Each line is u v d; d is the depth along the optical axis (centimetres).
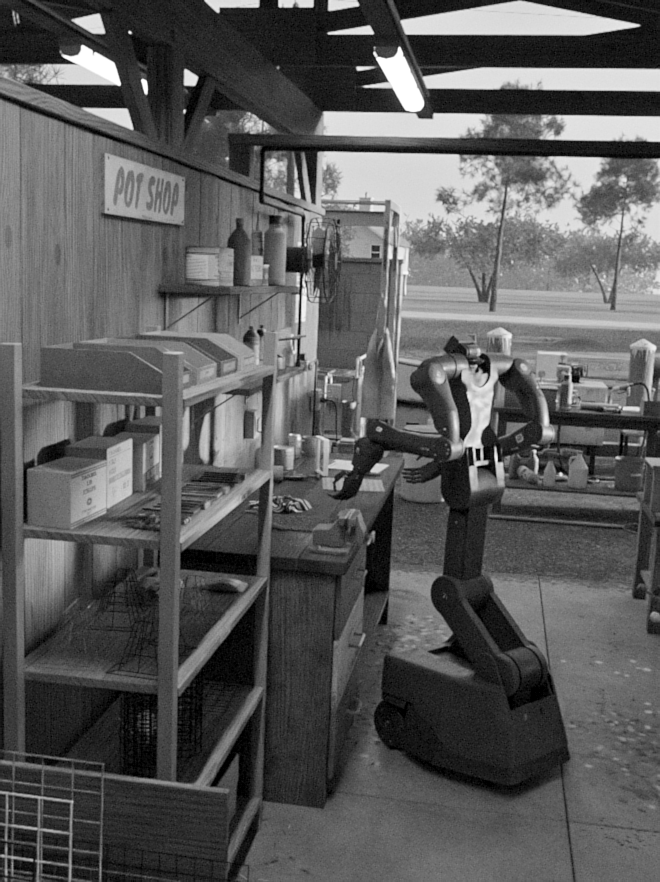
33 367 242.2
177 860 208.0
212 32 371.2
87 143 264.1
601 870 313.7
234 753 312.4
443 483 377.0
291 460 477.2
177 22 332.7
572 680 463.9
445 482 376.1
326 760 340.7
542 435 373.4
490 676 361.8
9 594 227.0
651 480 563.4
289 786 343.6
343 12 458.9
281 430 530.4
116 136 279.4
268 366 299.8
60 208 250.9
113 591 293.3
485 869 311.6
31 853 214.2
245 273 352.4
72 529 229.0
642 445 951.9
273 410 305.6
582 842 329.1
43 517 230.2
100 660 241.5
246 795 347.0
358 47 460.1
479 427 373.0
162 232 326.1
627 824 341.3
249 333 400.2
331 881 302.1
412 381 360.2
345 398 996.0
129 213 293.1
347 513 340.2
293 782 343.2
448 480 374.8
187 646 252.3
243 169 428.3
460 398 371.2
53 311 250.9
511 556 670.2
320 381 997.6
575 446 968.8
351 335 1070.9
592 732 410.6
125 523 232.2
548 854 321.3
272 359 302.4
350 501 415.0
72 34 406.1
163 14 319.2
